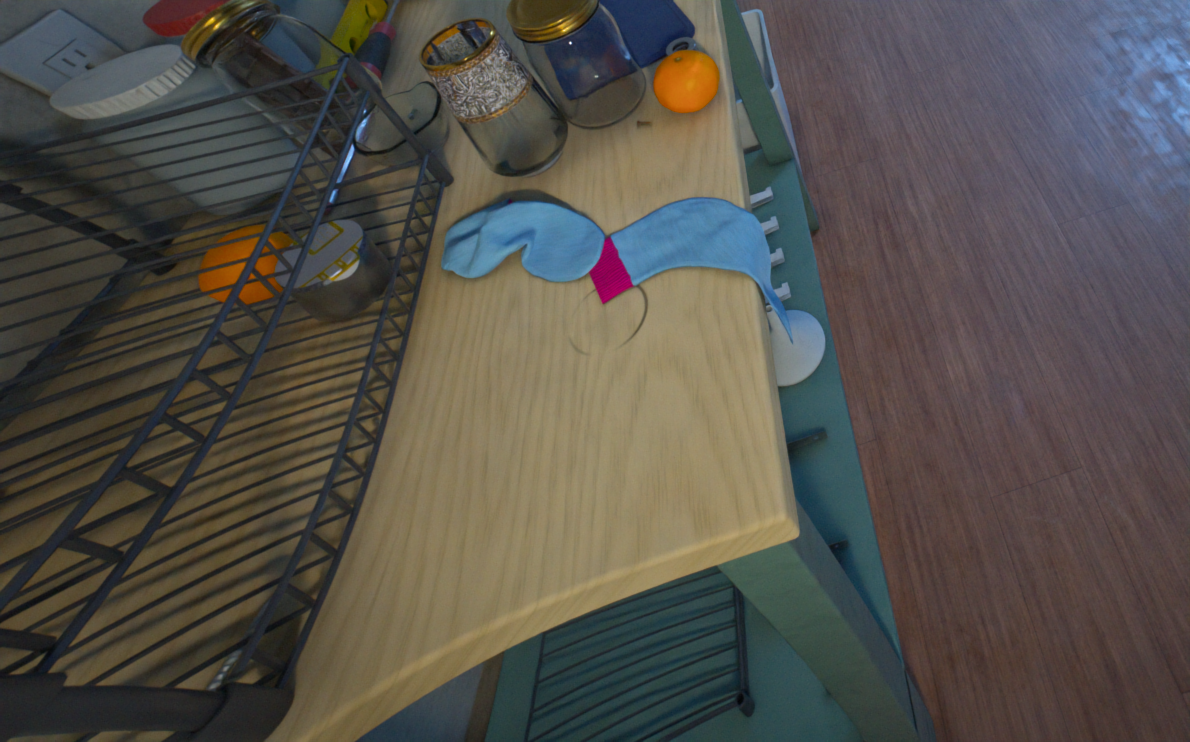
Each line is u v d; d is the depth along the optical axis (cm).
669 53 76.5
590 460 50.3
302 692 45.5
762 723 91.2
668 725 91.6
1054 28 203.0
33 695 37.4
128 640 50.2
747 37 134.6
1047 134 177.0
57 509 54.6
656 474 48.8
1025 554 117.6
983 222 162.7
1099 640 109.1
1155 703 104.6
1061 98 184.3
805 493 107.7
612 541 46.4
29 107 70.4
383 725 89.9
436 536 48.8
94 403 62.5
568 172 70.5
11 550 56.3
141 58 70.2
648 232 63.1
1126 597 111.7
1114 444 126.6
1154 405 129.8
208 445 42.8
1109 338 139.7
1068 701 105.7
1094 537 117.5
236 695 43.0
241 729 43.7
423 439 53.7
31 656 38.1
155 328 66.5
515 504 49.1
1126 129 173.9
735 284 58.1
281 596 44.8
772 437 49.2
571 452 50.9
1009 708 106.2
